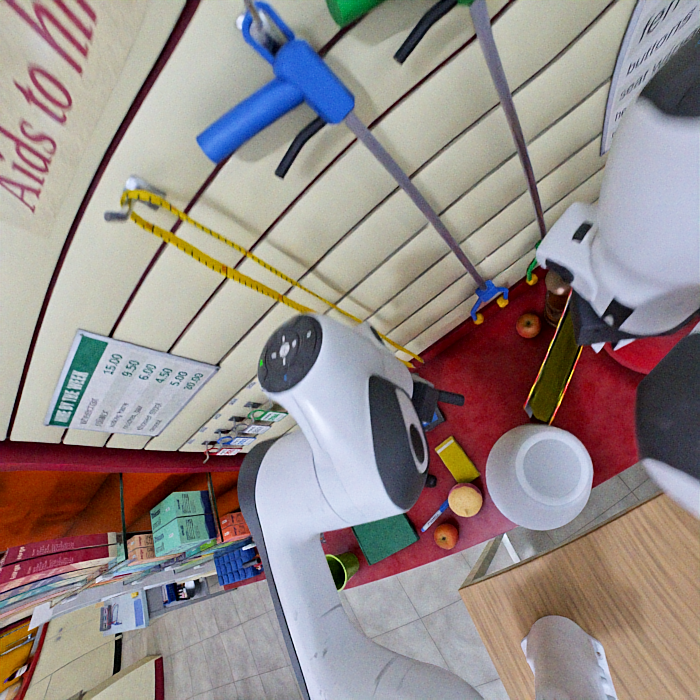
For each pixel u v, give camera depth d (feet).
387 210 1.395
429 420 1.302
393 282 1.855
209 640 7.873
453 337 2.895
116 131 0.740
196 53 0.657
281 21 0.600
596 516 3.805
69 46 0.565
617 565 1.784
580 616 1.817
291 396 0.679
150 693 8.378
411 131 1.100
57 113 0.632
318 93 0.751
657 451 0.326
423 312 2.274
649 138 0.279
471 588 2.345
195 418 2.237
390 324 2.234
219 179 0.989
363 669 0.576
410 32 0.787
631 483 3.642
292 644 0.631
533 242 2.061
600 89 1.159
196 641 8.229
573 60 1.008
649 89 0.293
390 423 0.696
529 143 1.332
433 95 0.996
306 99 0.765
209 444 2.680
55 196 0.769
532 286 2.677
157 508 2.726
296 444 0.784
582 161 1.530
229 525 3.082
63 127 0.657
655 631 1.581
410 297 2.052
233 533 3.039
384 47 0.807
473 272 1.854
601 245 0.542
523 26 0.857
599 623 1.740
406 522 2.761
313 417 0.679
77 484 2.347
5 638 10.040
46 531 3.015
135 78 0.645
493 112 1.128
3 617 2.583
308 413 0.680
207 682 7.492
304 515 0.721
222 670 7.253
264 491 0.765
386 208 1.383
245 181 1.035
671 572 1.605
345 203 1.282
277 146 0.976
